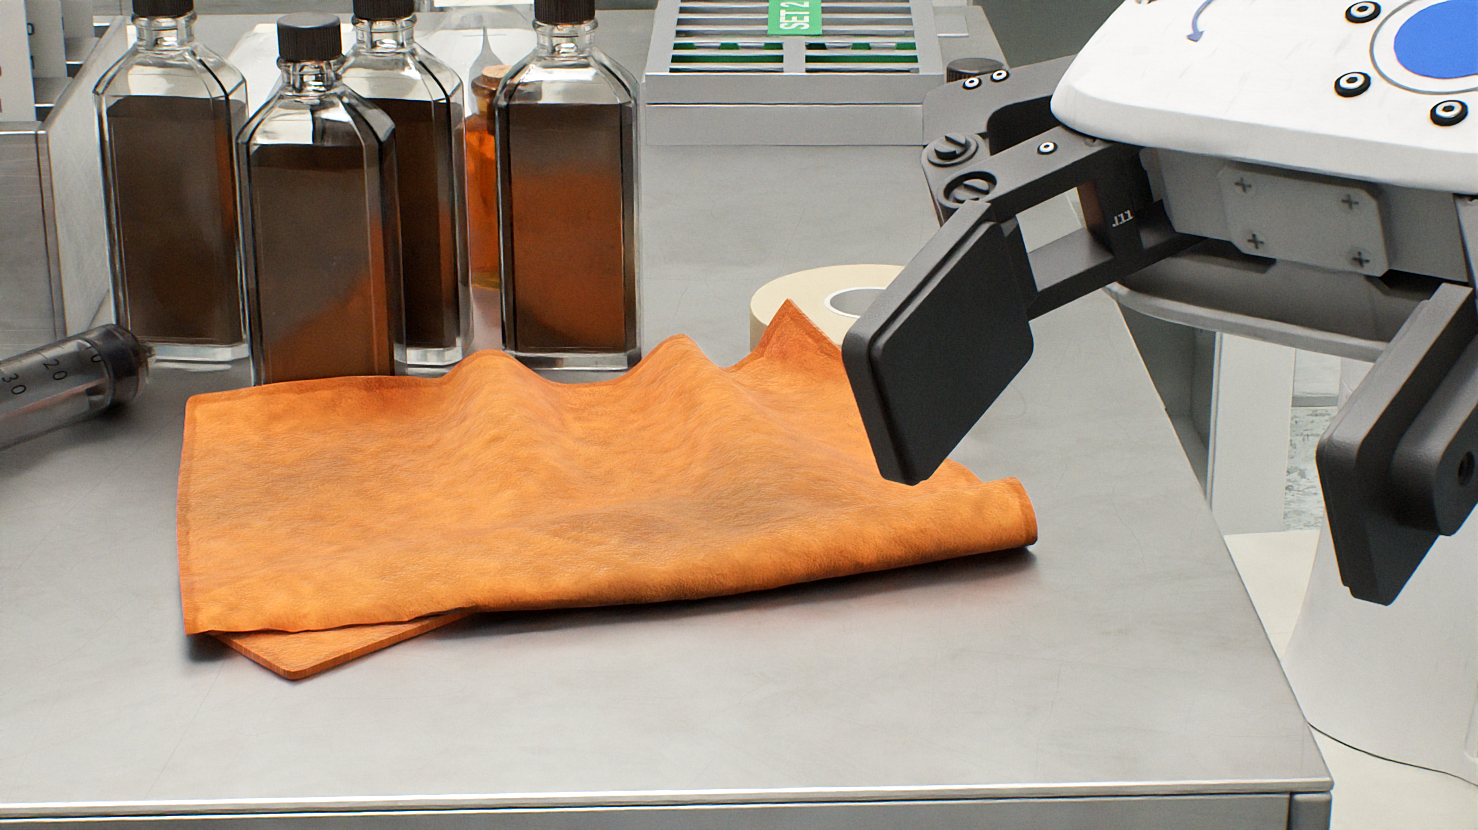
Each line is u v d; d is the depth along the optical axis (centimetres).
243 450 97.5
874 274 109.3
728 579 86.7
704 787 76.4
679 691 81.5
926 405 47.7
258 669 82.9
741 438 95.3
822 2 150.0
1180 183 49.9
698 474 94.6
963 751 78.2
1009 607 86.5
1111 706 80.6
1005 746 78.4
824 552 87.4
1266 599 129.7
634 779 76.8
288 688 81.8
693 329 109.1
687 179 126.9
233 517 92.3
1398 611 114.7
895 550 88.2
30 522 92.7
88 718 80.2
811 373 102.3
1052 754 78.0
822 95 130.8
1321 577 118.6
